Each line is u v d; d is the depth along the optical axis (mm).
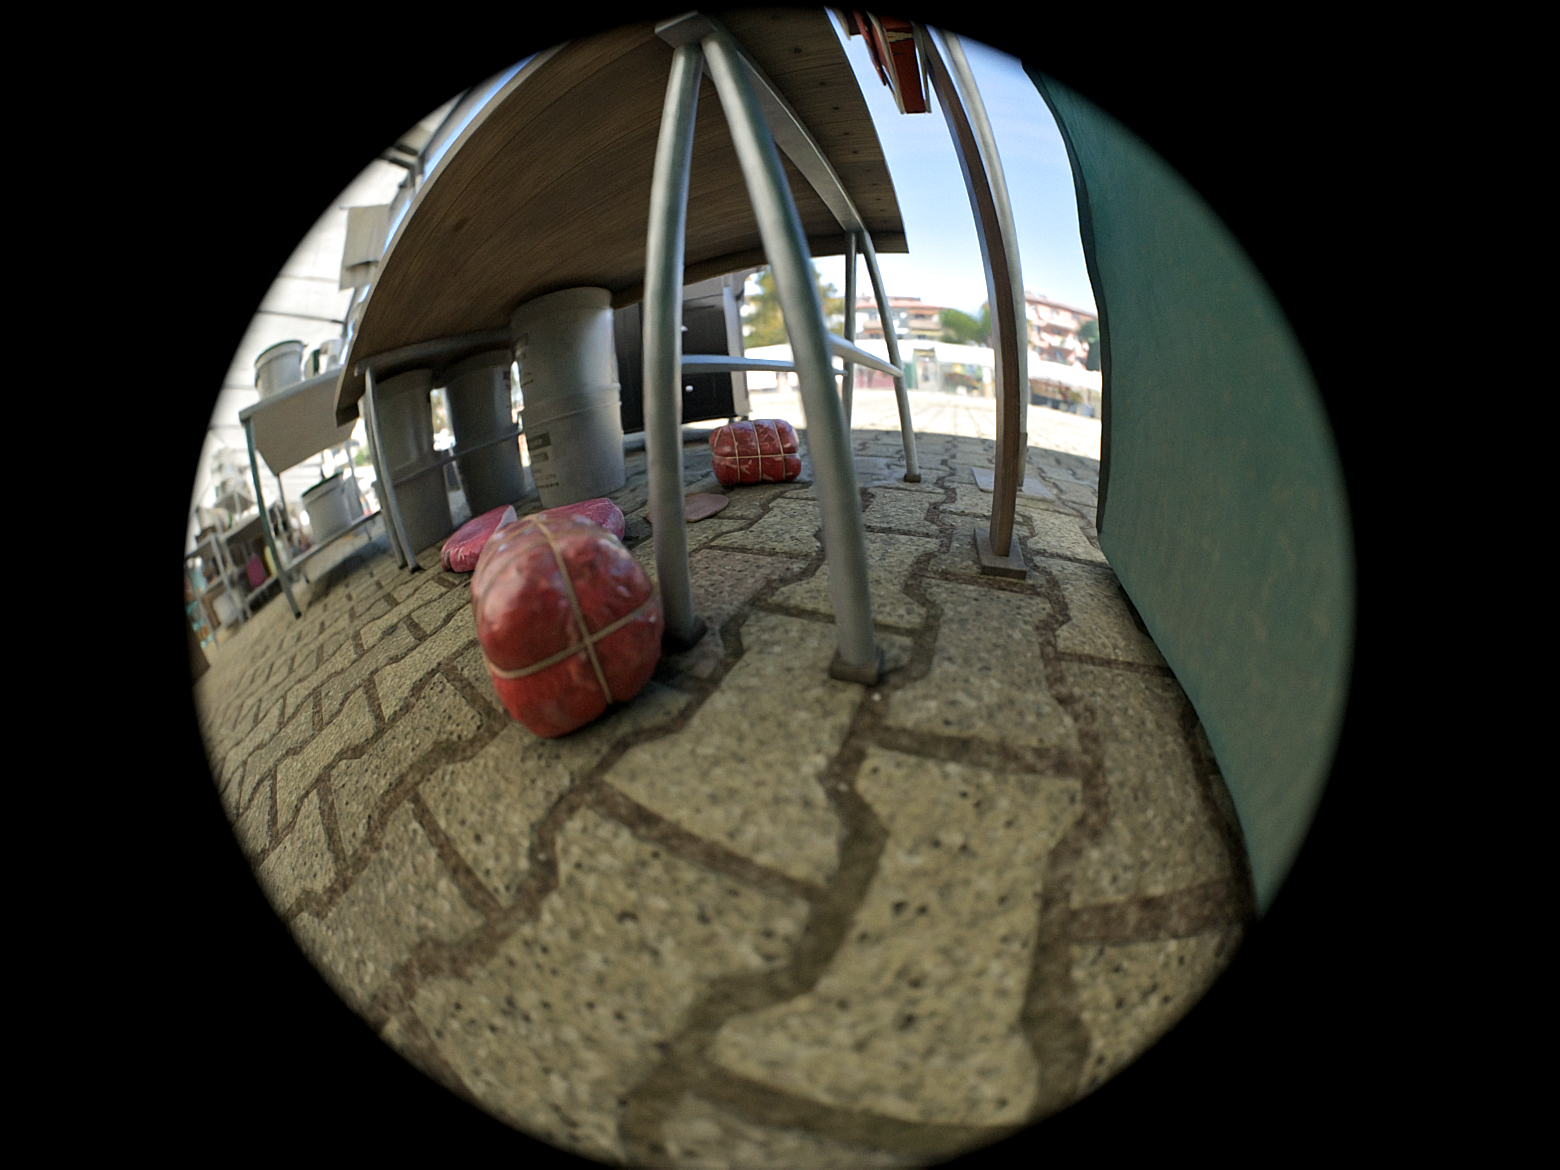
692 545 534
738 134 108
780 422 744
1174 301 99
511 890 133
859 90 118
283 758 141
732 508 665
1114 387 256
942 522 547
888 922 127
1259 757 59
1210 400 103
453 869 134
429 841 145
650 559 507
